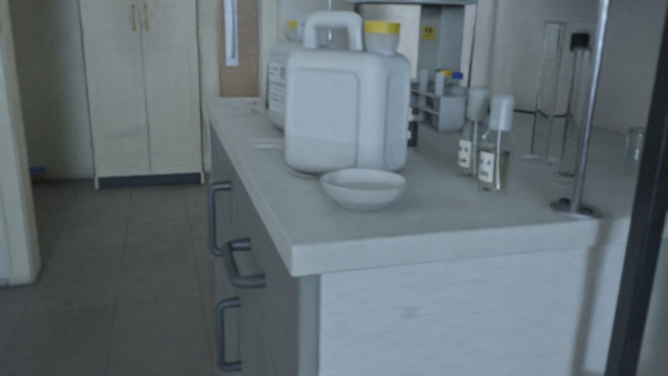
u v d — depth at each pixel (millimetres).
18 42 3743
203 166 3993
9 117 2266
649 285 543
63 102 3913
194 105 3848
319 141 701
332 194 595
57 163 4006
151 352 1973
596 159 871
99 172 3793
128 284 2472
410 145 926
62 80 3875
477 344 608
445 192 680
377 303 560
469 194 675
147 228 3136
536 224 578
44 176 3993
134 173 3857
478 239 560
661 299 666
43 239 2947
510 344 621
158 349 1992
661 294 664
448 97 1038
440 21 1295
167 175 3971
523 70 1438
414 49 2044
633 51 1102
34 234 2525
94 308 2261
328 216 586
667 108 495
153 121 3802
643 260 532
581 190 611
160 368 1884
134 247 2872
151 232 3079
